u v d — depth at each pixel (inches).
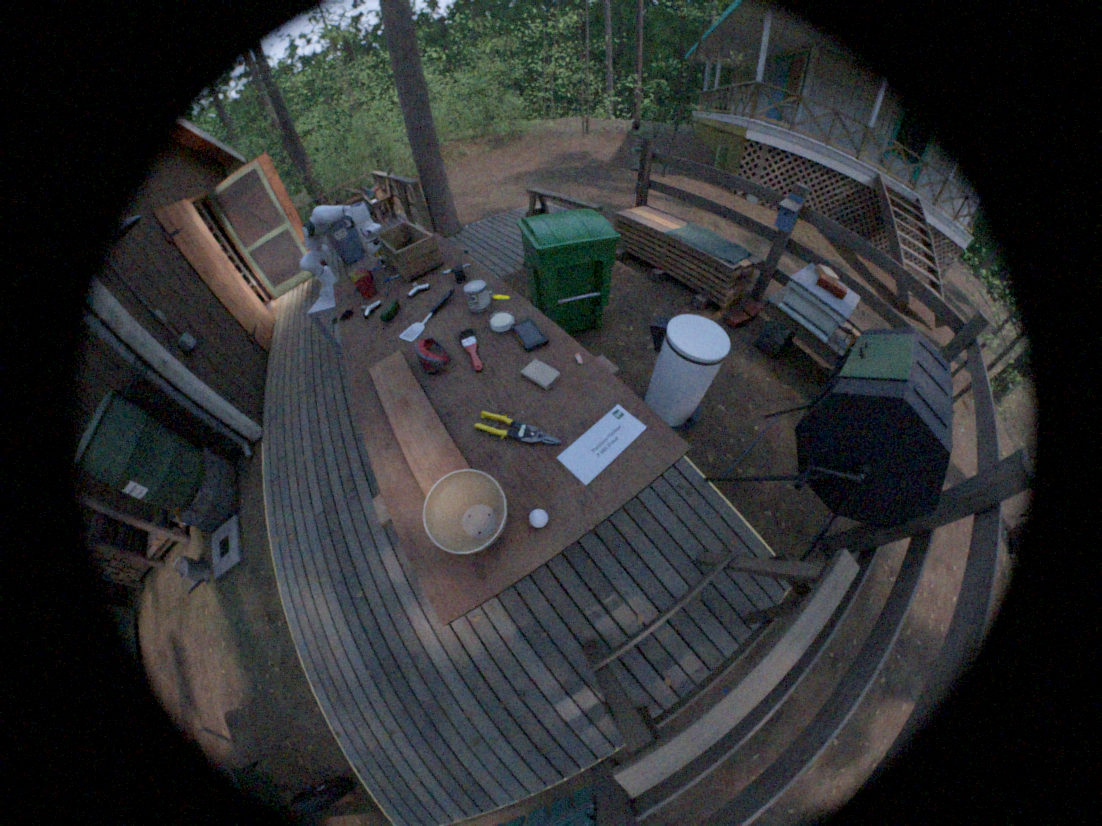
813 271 57.42
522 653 42.78
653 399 60.85
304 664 38.71
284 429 72.84
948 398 16.88
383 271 54.97
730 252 74.80
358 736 31.60
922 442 16.74
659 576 48.33
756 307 83.14
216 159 61.82
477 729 34.92
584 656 41.96
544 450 29.77
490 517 26.29
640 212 92.31
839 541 40.61
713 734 15.12
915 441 17.53
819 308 52.97
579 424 31.07
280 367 89.17
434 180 102.30
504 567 24.03
